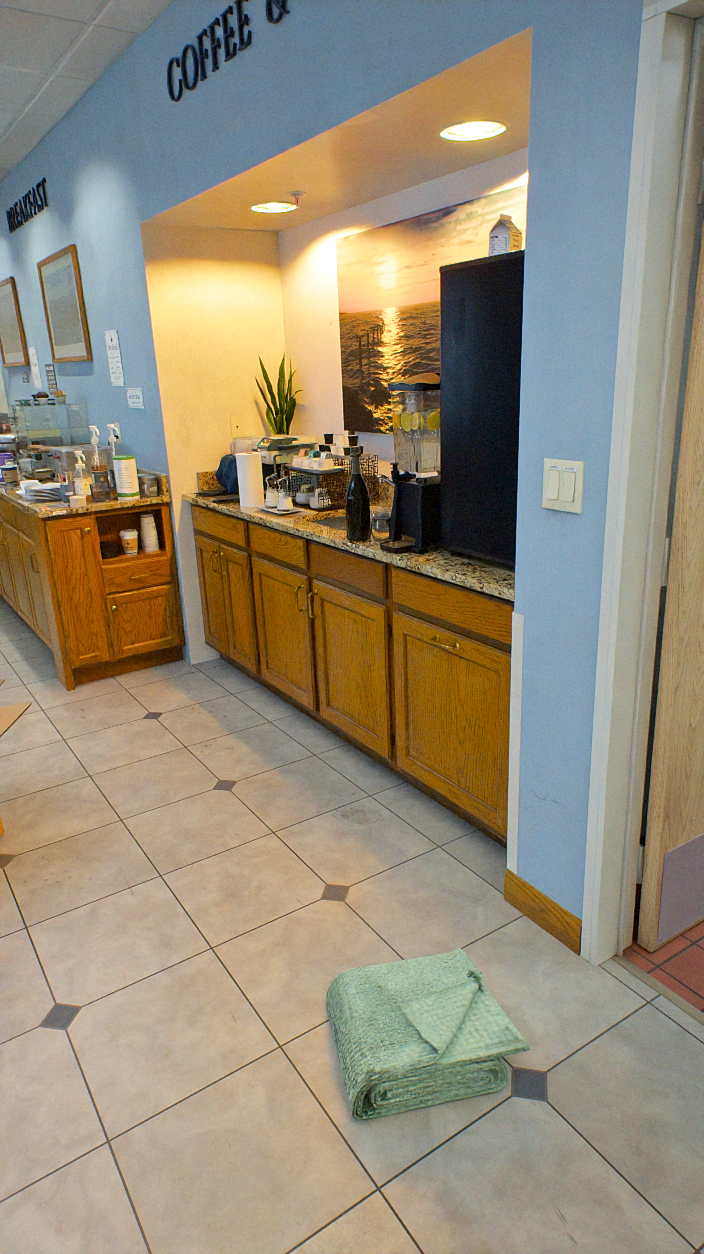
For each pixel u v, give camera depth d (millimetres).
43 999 2036
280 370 4068
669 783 1939
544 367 1800
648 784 2373
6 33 3133
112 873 2527
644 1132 1629
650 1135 1623
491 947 2139
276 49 2428
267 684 3896
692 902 2141
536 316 1790
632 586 1757
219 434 4051
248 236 3887
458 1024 1745
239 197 3131
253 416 4128
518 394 2110
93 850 2653
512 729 2148
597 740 1883
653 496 1708
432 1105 1701
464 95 2051
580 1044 1834
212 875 2492
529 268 1779
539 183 1711
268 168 2698
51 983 2087
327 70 2242
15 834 2769
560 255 1702
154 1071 1813
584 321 1684
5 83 3651
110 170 3762
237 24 2552
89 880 2498
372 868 2490
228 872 2503
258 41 2501
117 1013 1979
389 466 3571
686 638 1827
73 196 4286
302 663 3323
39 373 5723
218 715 3639
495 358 2157
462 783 2531
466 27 1796
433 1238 1453
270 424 4122
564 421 1783
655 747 1933
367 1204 1513
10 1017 1986
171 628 4196
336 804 2860
